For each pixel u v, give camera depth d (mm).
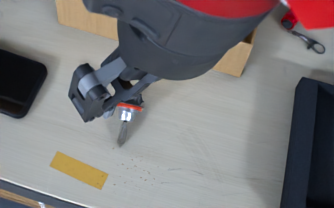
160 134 529
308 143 513
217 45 252
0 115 519
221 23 223
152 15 239
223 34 237
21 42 569
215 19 219
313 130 522
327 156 530
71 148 510
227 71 572
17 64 543
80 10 553
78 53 569
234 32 237
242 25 230
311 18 193
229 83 571
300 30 623
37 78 537
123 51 313
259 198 505
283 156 532
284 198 491
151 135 528
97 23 565
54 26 585
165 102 549
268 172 520
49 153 505
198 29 232
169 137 529
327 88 559
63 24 586
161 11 230
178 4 217
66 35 580
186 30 236
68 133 518
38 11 594
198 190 502
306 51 607
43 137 513
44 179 490
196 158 520
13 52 561
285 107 563
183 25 232
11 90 526
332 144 538
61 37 578
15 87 529
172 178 506
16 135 510
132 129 529
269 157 529
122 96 360
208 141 531
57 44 572
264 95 568
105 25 564
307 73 590
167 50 271
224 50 267
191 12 218
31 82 534
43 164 498
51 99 536
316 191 508
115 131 525
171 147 523
